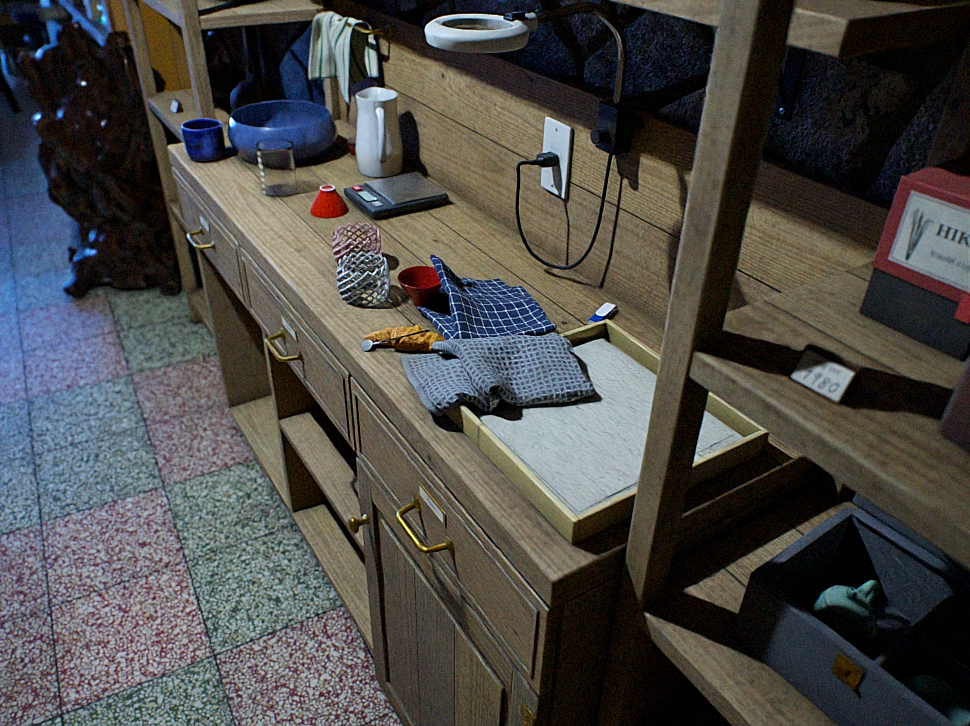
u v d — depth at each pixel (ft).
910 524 1.743
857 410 1.964
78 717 5.198
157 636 5.732
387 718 5.246
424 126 5.545
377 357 3.719
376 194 5.203
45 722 5.163
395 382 3.554
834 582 2.856
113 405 7.998
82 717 5.198
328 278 4.364
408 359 3.687
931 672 2.415
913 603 2.696
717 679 2.558
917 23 2.218
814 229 3.083
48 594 6.020
